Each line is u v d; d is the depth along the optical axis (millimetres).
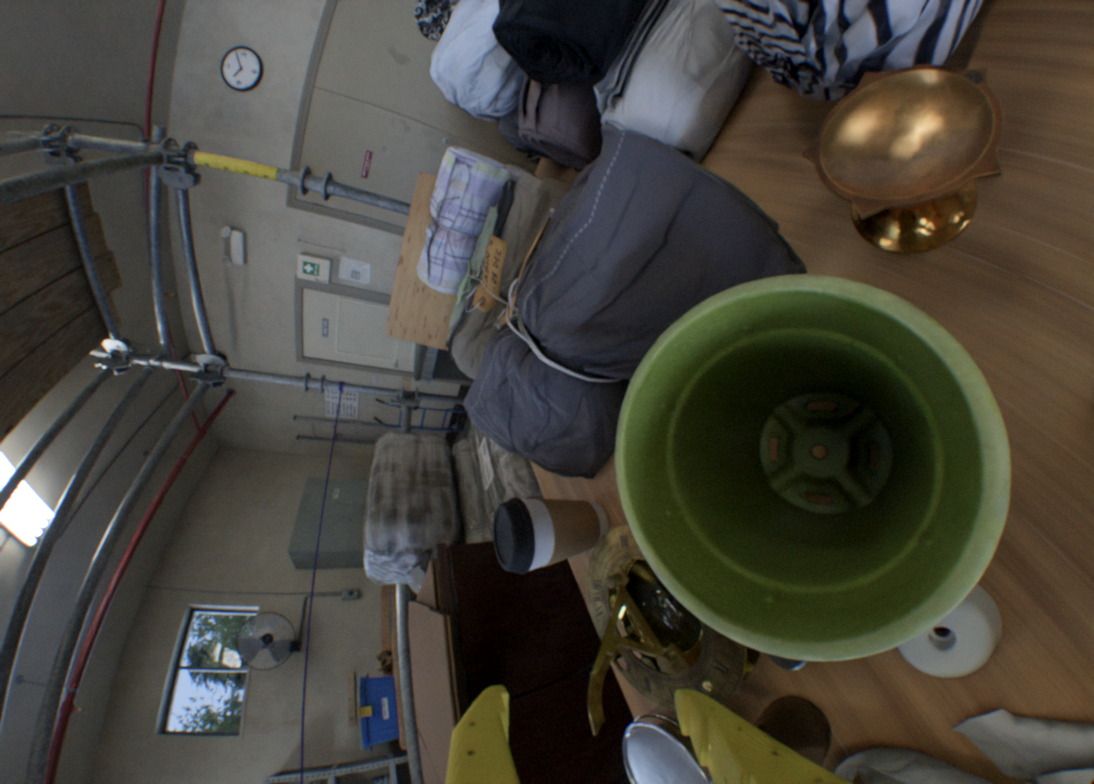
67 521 848
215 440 2819
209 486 2496
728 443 148
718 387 131
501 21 170
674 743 116
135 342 1468
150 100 768
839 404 125
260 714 1320
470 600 439
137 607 1312
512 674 364
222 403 2426
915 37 52
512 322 239
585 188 143
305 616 2091
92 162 320
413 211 1037
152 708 904
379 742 1337
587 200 147
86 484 1035
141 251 1349
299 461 3351
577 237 160
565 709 340
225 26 975
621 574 182
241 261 1955
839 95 101
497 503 734
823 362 101
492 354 233
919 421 59
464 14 241
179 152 569
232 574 2017
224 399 2470
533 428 257
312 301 2466
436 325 1233
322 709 1571
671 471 129
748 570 91
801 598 70
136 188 1127
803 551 94
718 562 98
